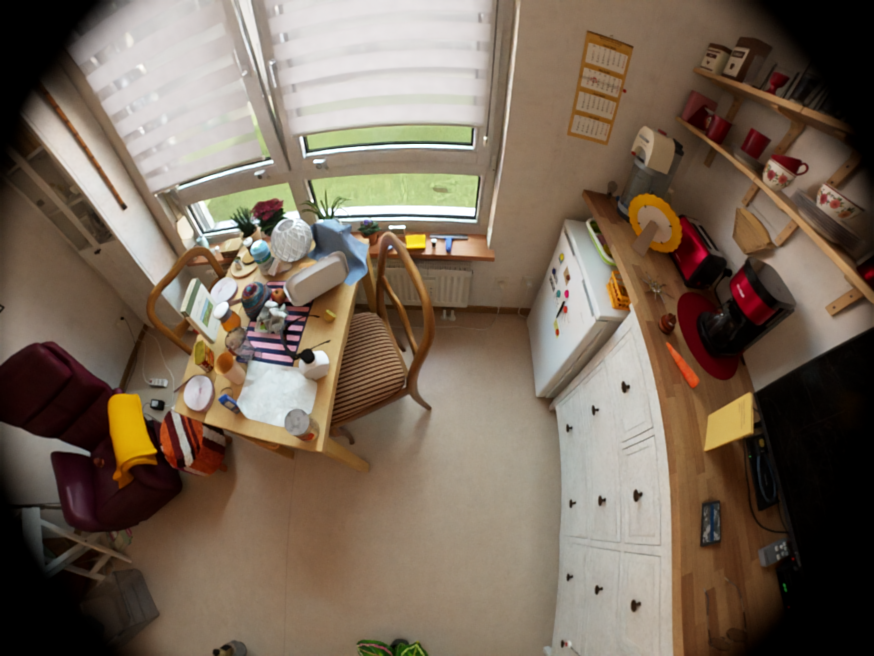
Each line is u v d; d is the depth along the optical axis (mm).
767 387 463
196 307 878
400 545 1200
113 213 884
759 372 576
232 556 1034
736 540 347
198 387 858
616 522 707
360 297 1762
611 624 480
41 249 760
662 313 771
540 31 598
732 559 323
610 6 451
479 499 1342
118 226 941
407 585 1066
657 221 824
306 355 844
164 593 771
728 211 704
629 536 608
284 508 1266
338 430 1220
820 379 296
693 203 921
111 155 761
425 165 1264
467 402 1645
